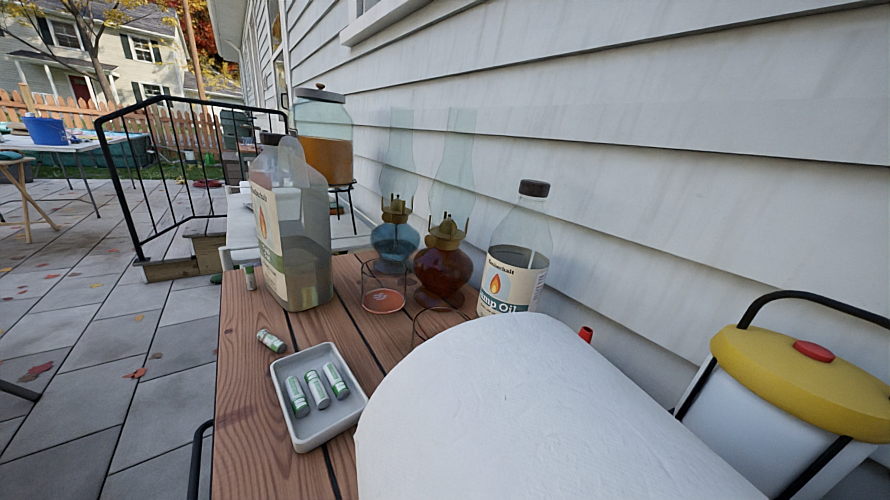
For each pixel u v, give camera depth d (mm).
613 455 99
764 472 185
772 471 182
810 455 169
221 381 313
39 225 2576
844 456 164
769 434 179
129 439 1019
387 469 127
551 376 132
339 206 1106
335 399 305
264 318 422
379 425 147
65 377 1212
